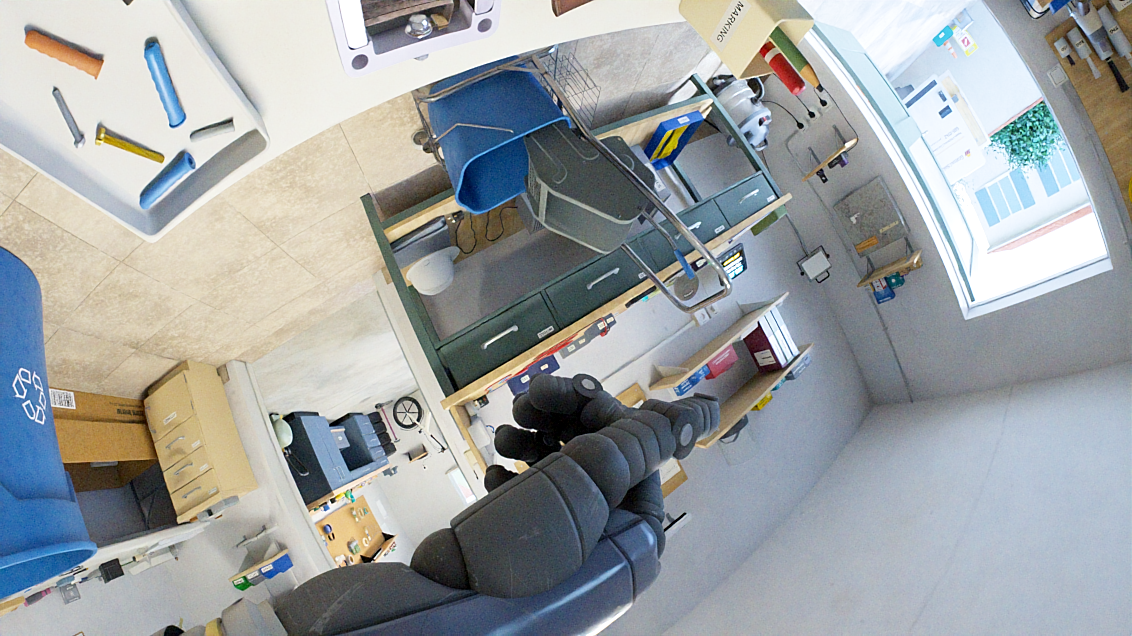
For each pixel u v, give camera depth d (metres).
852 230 1.994
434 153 1.132
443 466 6.060
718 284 2.288
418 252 1.537
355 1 0.140
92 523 0.819
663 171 2.420
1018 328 1.099
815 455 2.141
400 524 5.652
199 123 0.143
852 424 2.256
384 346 3.126
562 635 0.070
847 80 1.684
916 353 1.861
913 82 4.345
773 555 1.777
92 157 0.094
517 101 0.929
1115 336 0.513
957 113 2.772
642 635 1.697
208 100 0.137
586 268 1.425
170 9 0.075
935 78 2.840
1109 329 0.543
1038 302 0.946
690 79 1.854
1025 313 1.039
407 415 6.150
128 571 0.914
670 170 2.434
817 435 2.178
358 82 0.207
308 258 1.434
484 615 0.063
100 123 0.088
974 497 0.971
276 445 1.726
